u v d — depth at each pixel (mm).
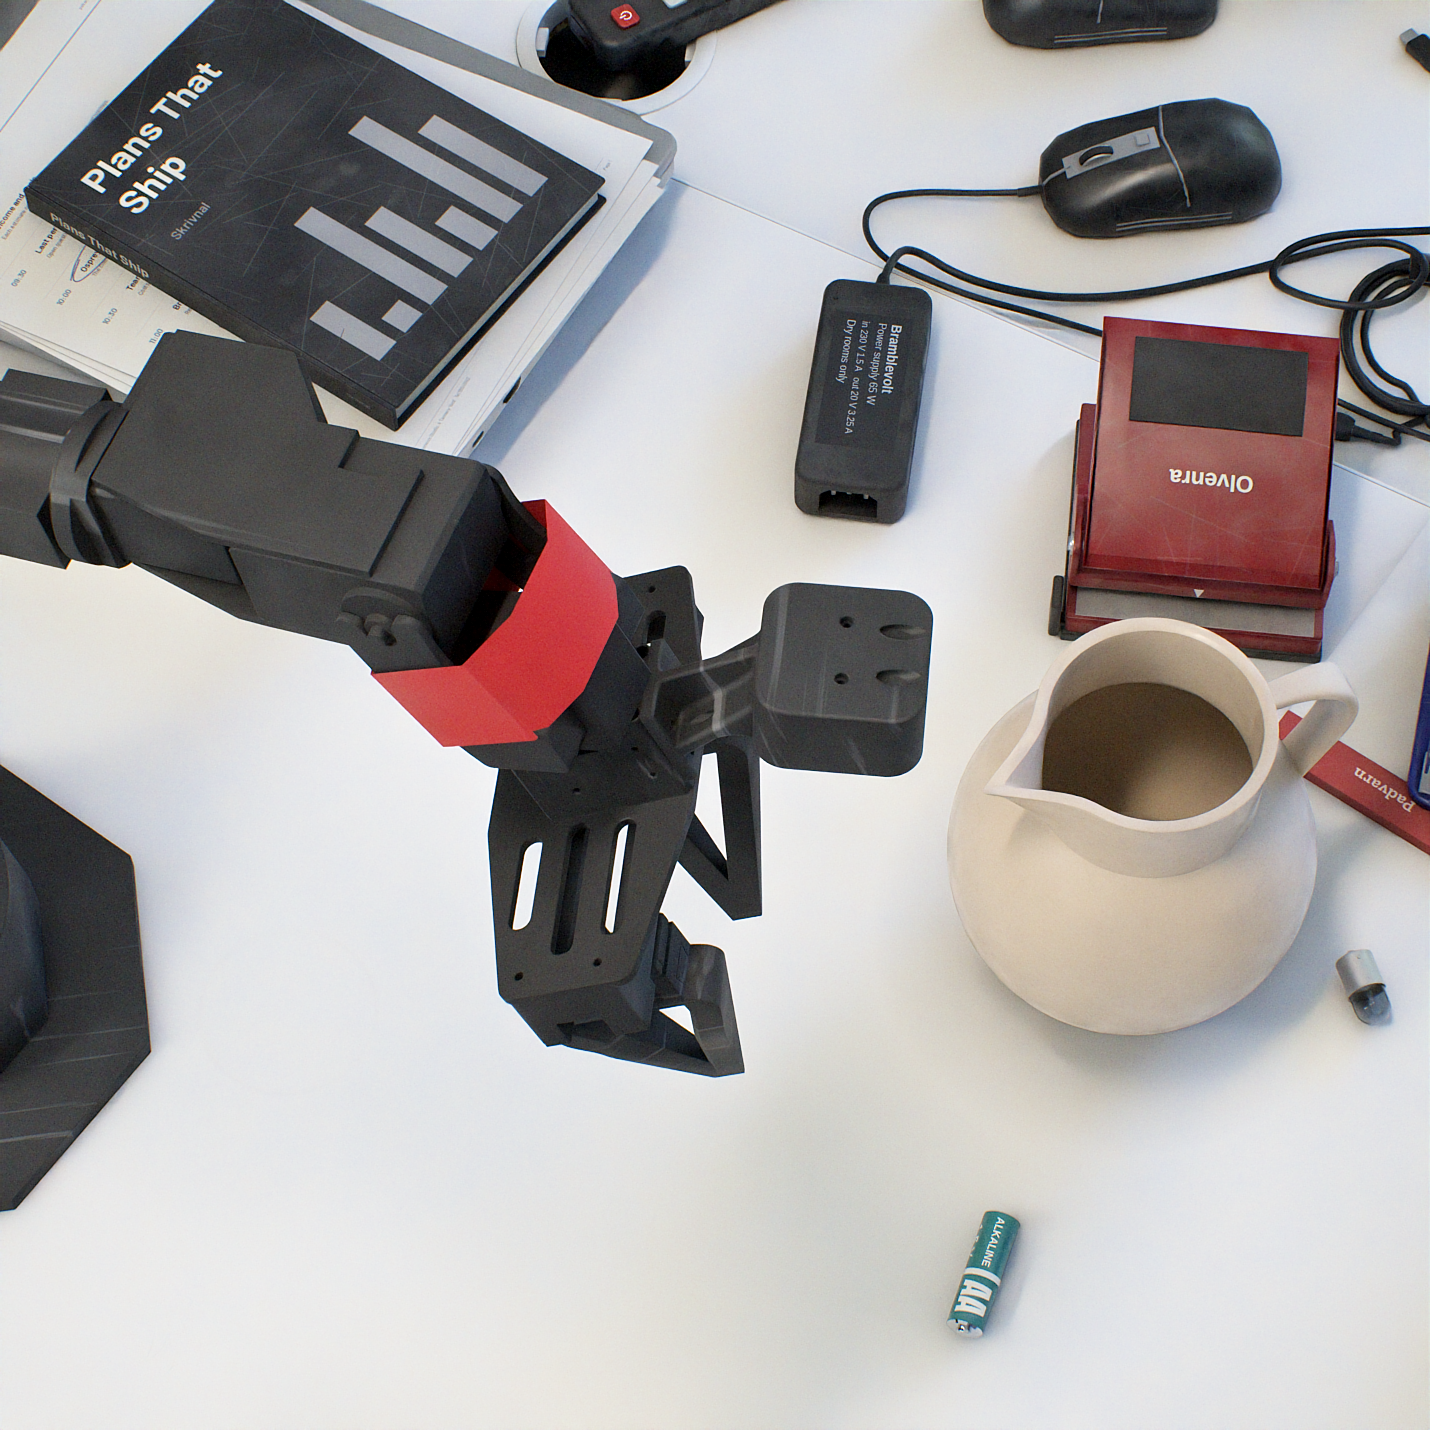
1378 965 1450
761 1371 1368
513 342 1553
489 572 989
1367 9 1725
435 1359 1371
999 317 1612
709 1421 1358
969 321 1611
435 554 957
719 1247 1393
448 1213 1401
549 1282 1387
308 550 960
